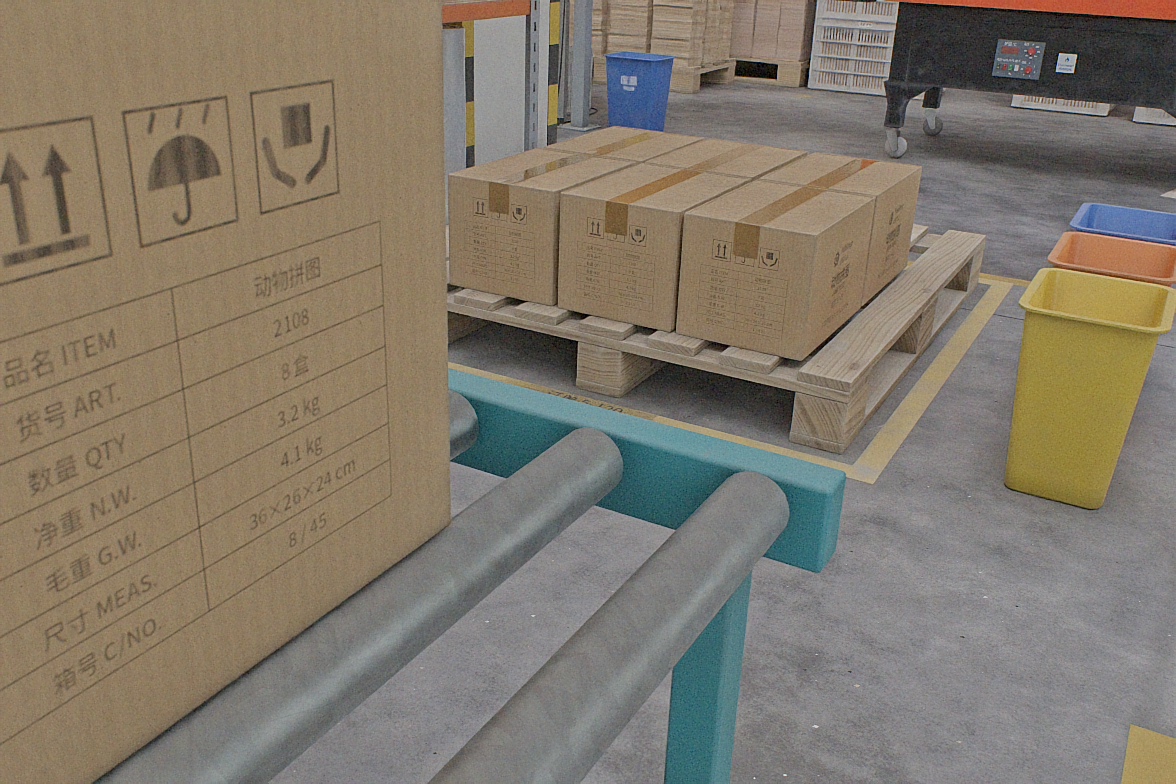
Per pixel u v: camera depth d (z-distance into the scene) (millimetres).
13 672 301
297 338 370
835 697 1352
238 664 382
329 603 420
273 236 350
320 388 387
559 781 363
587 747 379
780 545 566
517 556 500
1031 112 5813
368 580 440
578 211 2128
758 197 2158
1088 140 5080
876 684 1378
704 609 459
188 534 347
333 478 404
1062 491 1823
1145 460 1994
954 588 1585
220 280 334
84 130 282
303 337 373
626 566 1609
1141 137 5206
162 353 321
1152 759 1269
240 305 344
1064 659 1439
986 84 4245
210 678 371
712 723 623
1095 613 1539
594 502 566
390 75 382
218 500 355
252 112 330
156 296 314
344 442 405
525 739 364
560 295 2214
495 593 1534
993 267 3107
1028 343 1757
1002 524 1761
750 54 6497
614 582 1570
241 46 321
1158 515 1806
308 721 389
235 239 336
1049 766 1253
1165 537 1741
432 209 421
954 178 4202
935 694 1364
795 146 4696
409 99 394
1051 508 1816
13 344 278
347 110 367
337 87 360
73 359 295
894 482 1882
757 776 1223
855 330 2167
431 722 1286
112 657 331
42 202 276
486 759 353
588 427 602
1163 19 3890
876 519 1762
